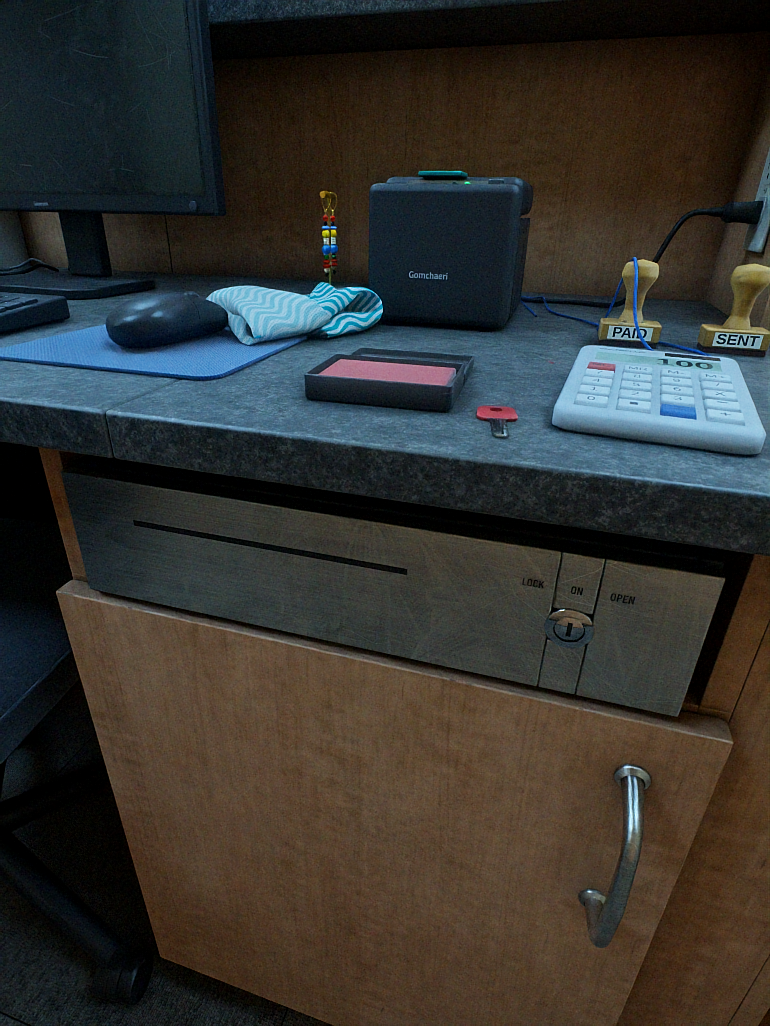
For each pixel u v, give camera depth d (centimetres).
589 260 82.9
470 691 36.3
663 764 34.4
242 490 36.8
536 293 85.4
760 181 62.1
